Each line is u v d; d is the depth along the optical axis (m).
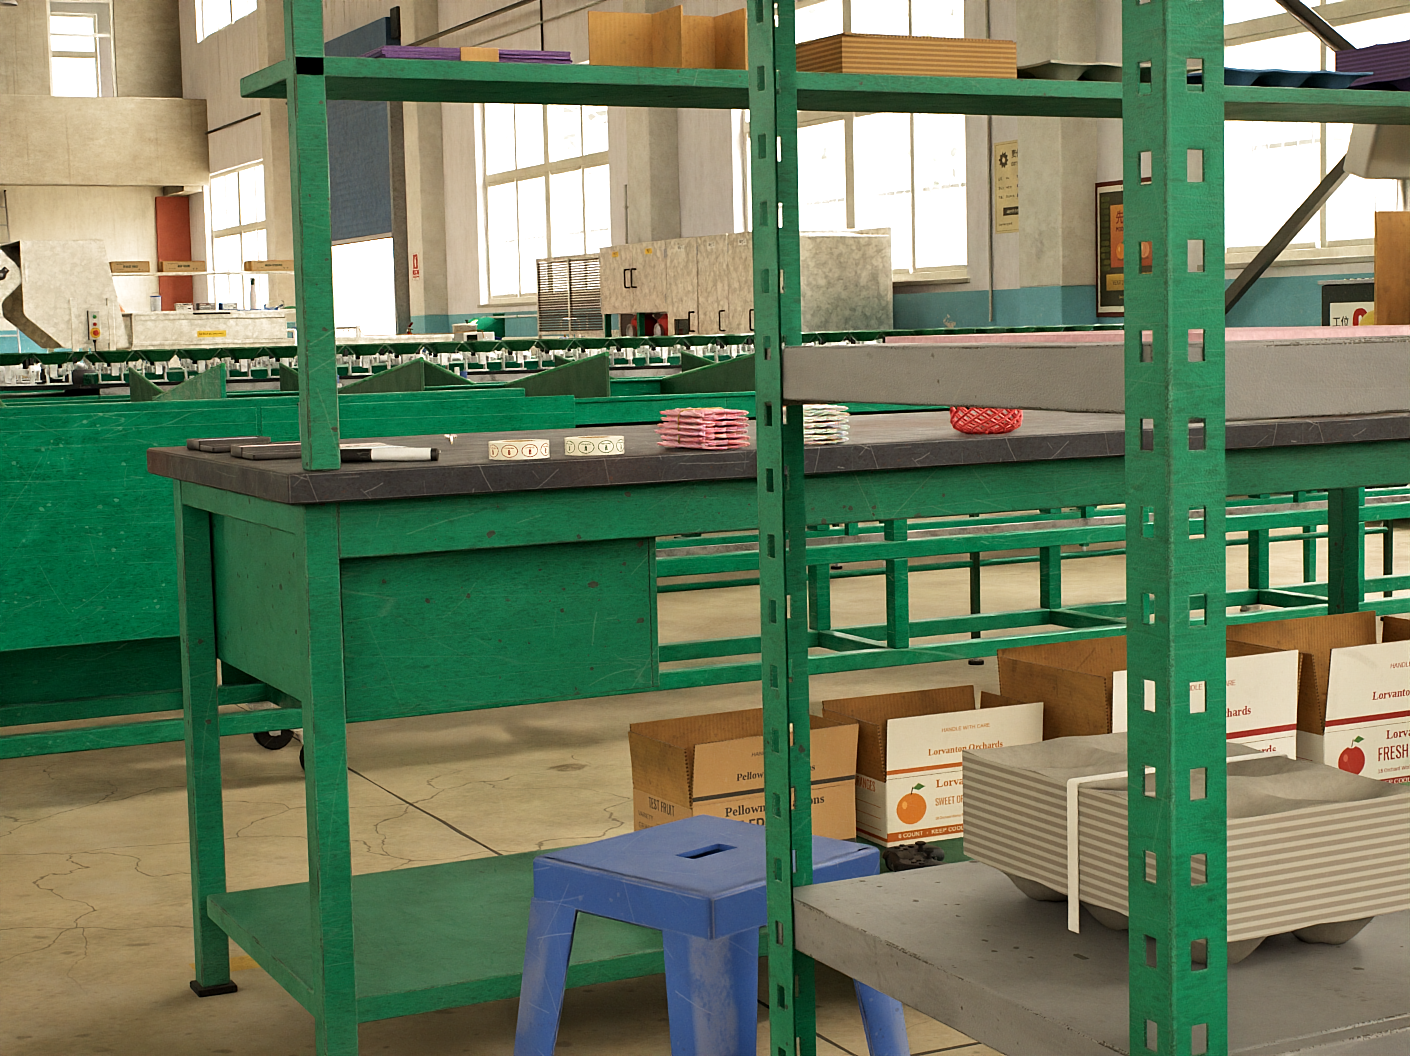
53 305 14.675
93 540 4.795
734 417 2.973
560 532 2.913
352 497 2.739
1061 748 1.702
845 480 3.099
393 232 25.542
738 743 3.415
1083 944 1.542
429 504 2.830
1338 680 3.806
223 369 5.409
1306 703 3.838
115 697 5.261
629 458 2.901
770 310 1.653
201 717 3.397
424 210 24.298
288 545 3.007
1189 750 1.258
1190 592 1.251
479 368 9.259
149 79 34.751
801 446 1.701
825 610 6.102
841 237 15.117
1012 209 14.544
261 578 3.146
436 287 24.420
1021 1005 1.412
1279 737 3.778
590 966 2.973
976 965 1.499
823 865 2.329
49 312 14.667
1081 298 13.718
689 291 16.321
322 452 2.720
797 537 1.705
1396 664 3.859
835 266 15.112
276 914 3.248
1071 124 13.596
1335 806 1.475
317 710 2.779
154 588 4.860
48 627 4.765
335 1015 2.817
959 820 3.625
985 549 5.826
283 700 5.280
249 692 5.401
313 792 2.789
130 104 33.142
